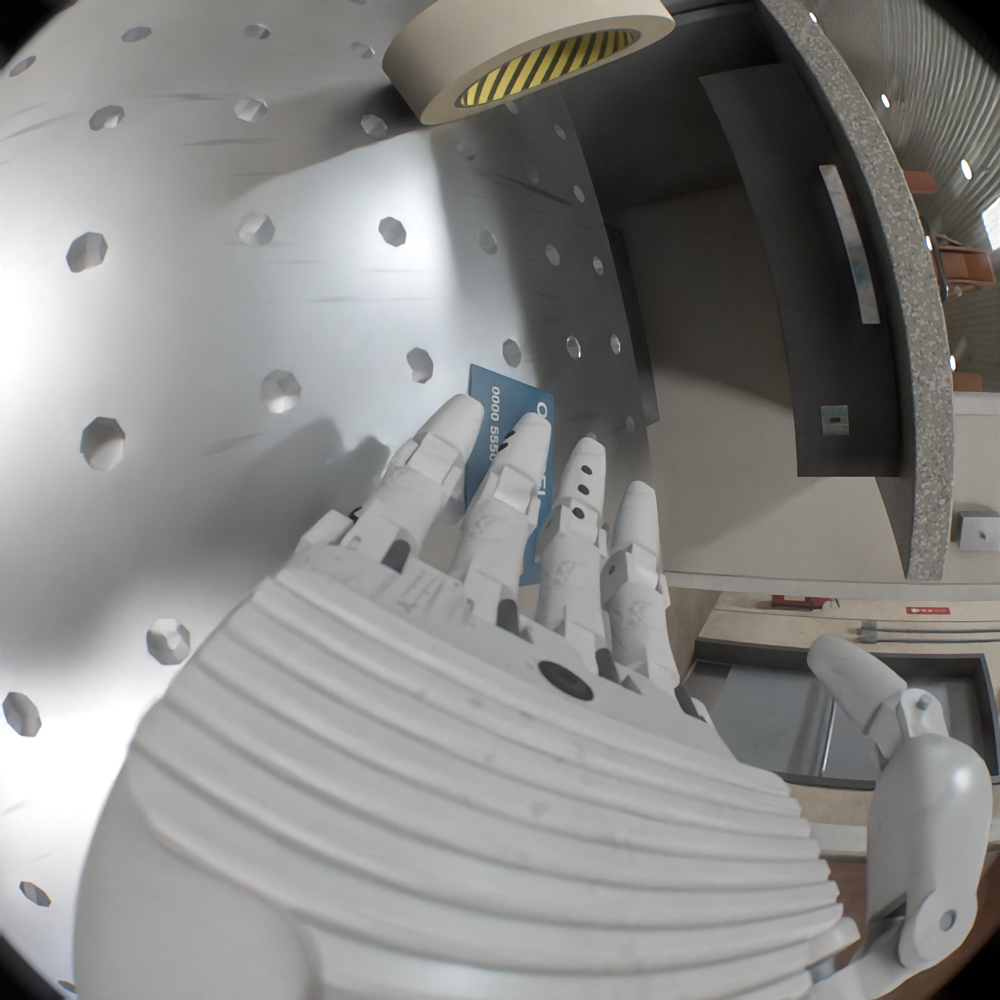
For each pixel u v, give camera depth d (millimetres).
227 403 102
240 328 102
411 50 89
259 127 93
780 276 304
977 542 513
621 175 639
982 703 1181
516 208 190
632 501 133
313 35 95
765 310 749
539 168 205
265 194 101
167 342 87
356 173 124
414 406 149
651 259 863
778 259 299
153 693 83
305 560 51
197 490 96
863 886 652
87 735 66
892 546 694
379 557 68
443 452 105
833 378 303
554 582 94
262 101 91
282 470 115
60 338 64
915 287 191
